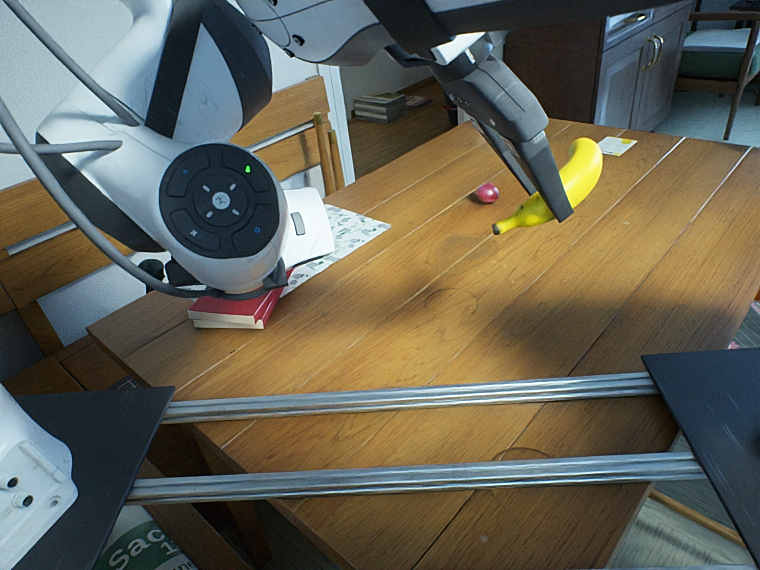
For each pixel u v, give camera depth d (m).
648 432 0.585
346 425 0.641
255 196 0.321
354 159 3.375
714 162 1.105
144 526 0.863
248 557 1.303
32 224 1.179
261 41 0.379
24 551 0.520
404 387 0.654
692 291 0.773
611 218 0.967
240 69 0.365
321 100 1.669
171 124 0.344
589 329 0.732
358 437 0.625
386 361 0.725
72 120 0.332
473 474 0.543
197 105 0.355
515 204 1.053
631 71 2.416
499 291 0.826
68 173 0.333
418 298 0.834
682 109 3.445
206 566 0.819
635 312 0.750
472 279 0.860
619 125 2.522
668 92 2.927
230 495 0.569
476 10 0.182
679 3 2.592
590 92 2.231
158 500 0.575
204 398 0.706
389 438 0.618
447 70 0.396
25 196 1.156
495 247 0.931
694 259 0.837
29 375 1.246
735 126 3.124
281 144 1.615
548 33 2.229
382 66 4.135
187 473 1.222
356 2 0.212
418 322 0.786
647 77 2.590
